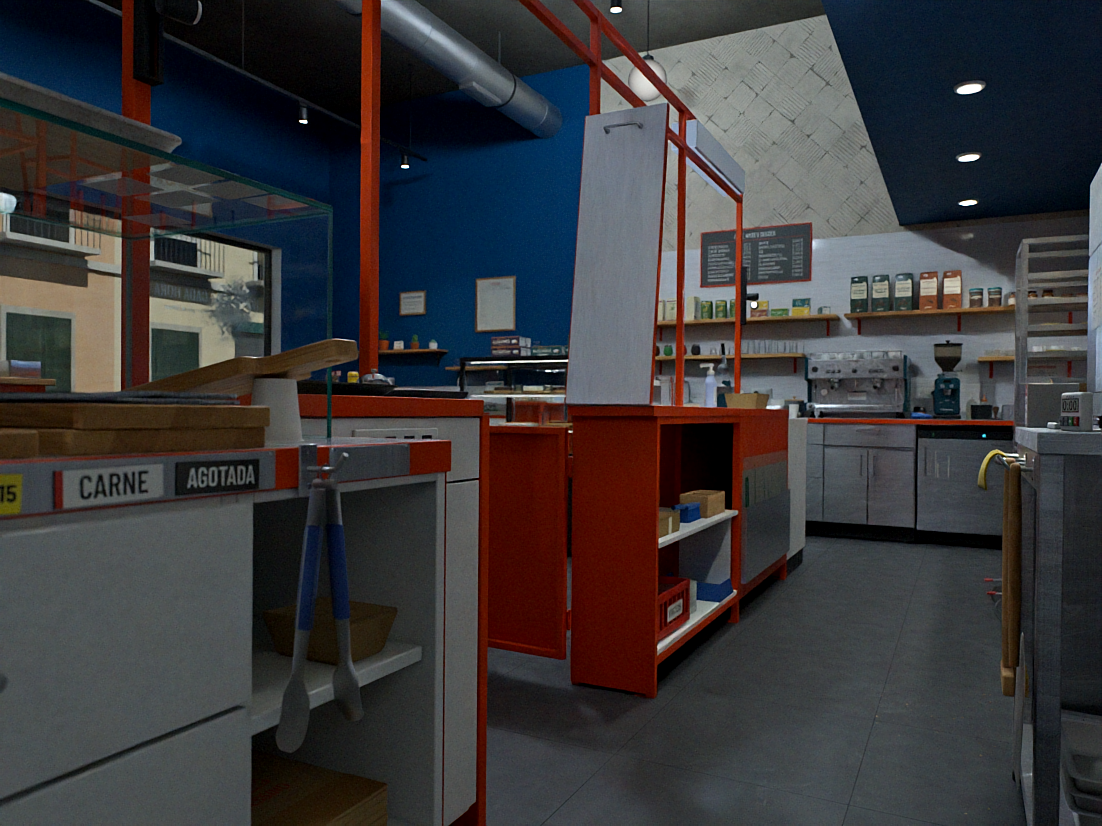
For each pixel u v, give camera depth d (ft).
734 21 22.147
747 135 22.693
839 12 9.849
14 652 1.787
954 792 6.524
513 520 9.322
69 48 21.062
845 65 11.343
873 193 21.202
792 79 22.128
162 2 3.962
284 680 2.904
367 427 4.417
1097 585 6.664
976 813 6.183
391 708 3.429
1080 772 5.275
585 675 8.940
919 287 20.215
